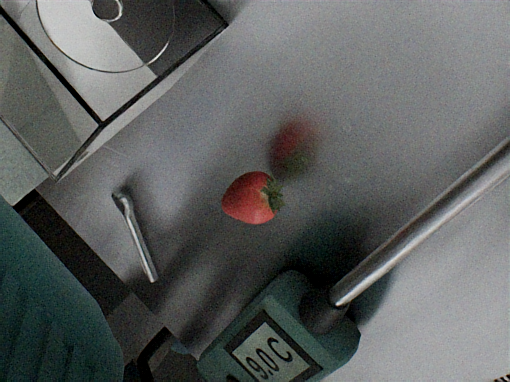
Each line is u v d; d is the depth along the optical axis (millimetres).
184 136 487
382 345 466
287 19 378
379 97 365
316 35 371
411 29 333
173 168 515
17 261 133
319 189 428
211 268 551
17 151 547
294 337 466
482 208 359
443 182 367
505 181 343
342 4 351
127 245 619
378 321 456
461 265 387
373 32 348
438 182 369
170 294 614
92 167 589
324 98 389
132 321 1004
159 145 512
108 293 2222
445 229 382
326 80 382
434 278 405
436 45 329
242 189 438
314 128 406
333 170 413
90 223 642
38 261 137
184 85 460
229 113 446
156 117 497
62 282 139
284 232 471
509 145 307
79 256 2251
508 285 374
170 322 641
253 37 400
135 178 555
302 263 475
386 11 337
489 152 320
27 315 130
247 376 532
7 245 133
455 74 331
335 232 439
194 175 503
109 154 561
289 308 463
